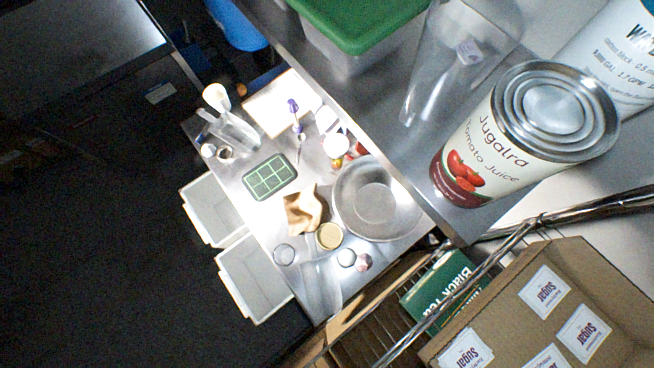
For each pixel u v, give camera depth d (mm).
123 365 1536
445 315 628
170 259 1734
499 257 398
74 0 1051
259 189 925
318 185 931
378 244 859
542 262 389
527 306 370
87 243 1777
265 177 940
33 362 1547
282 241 867
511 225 485
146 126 1523
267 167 953
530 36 420
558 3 367
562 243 351
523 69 250
